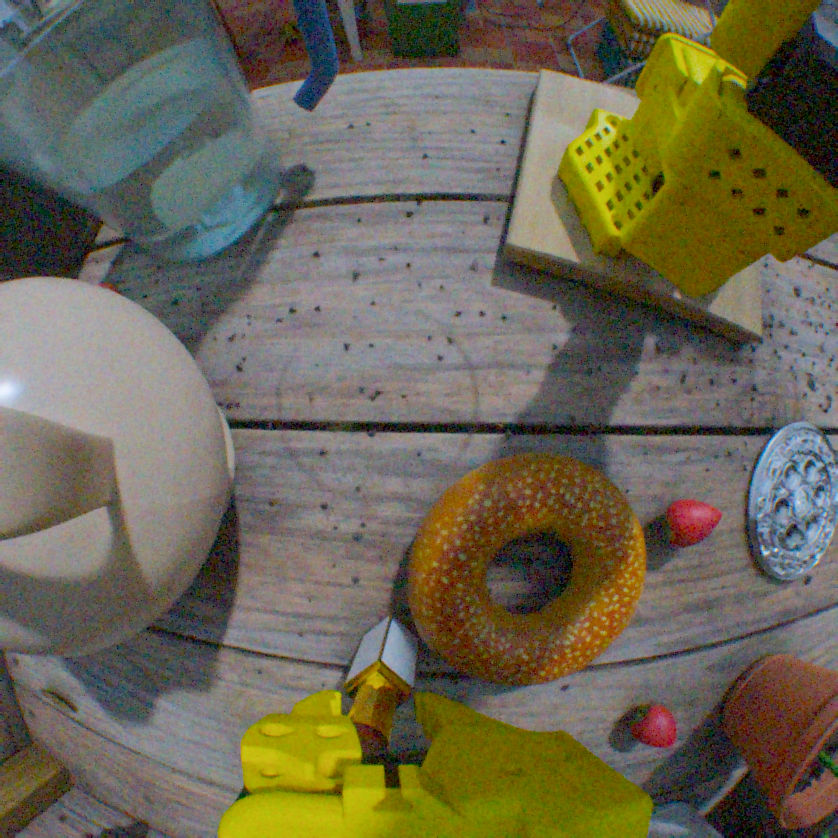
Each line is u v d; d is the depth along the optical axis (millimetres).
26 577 56
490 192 176
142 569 84
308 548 168
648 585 154
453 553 128
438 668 159
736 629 147
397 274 175
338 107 188
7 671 176
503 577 160
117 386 81
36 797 123
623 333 165
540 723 152
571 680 153
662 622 152
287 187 185
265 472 172
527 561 158
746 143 53
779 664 125
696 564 153
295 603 166
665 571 154
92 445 63
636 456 160
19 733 160
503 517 129
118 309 94
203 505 108
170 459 93
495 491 131
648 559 156
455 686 158
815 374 154
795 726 84
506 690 156
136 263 189
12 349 60
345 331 175
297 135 188
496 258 173
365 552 166
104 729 167
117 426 79
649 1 725
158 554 89
